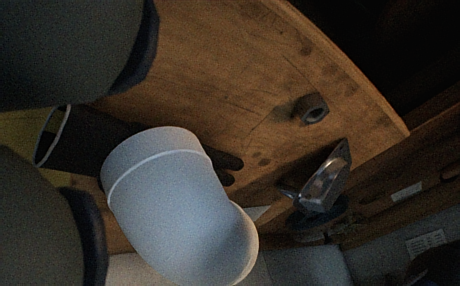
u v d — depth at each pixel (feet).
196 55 0.538
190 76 0.597
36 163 0.640
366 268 3.493
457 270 0.322
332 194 1.267
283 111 0.825
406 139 1.331
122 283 1.749
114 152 0.643
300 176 1.384
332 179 1.155
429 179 2.245
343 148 1.131
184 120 0.756
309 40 0.548
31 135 0.598
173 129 0.656
